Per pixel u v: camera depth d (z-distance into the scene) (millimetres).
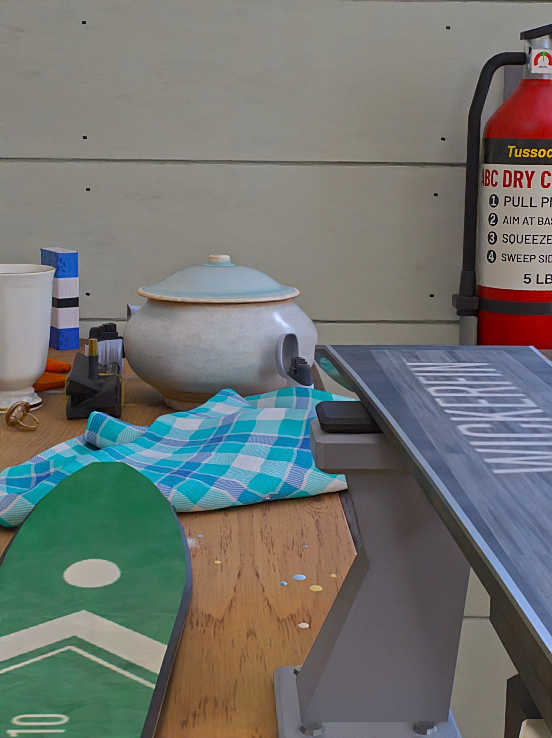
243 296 1062
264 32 1436
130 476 741
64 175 1456
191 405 1090
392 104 1455
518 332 1378
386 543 496
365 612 499
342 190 1470
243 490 810
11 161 1455
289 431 871
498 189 1367
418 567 499
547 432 426
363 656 501
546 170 1344
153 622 600
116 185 1460
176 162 1464
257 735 508
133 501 723
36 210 1461
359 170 1467
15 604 625
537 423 439
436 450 399
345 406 505
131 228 1469
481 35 1445
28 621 600
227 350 1042
